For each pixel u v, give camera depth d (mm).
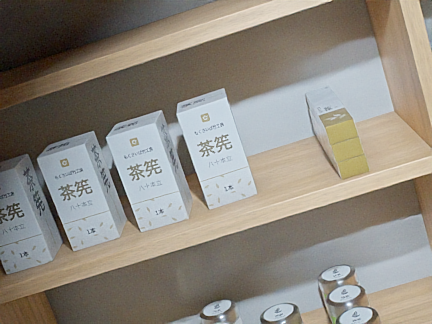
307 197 885
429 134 885
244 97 1082
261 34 1058
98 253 921
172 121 1091
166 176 919
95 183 930
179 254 1147
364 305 1025
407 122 1006
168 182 921
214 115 909
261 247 1143
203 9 986
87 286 1162
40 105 1086
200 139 916
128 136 907
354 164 884
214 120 910
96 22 1064
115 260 907
